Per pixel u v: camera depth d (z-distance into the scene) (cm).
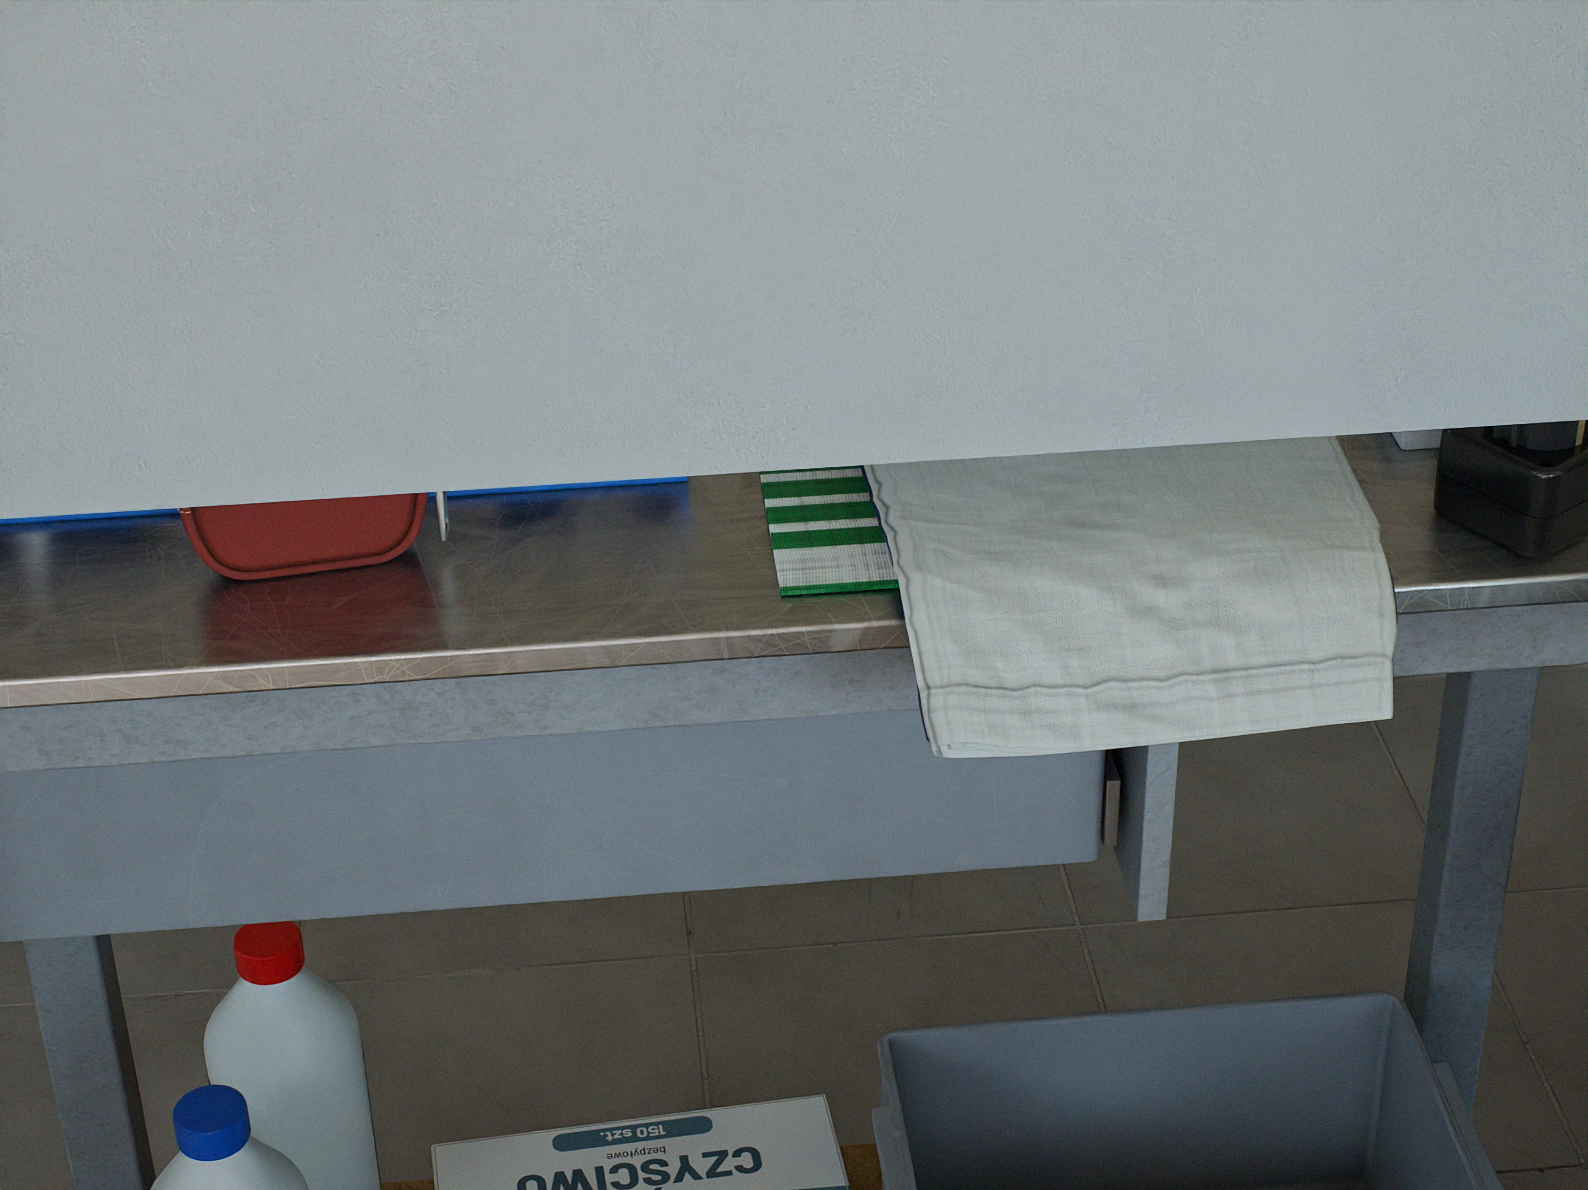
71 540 97.7
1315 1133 164.8
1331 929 219.4
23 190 81.4
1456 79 84.1
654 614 93.1
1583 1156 197.8
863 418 88.3
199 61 79.9
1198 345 88.1
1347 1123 164.6
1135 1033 159.1
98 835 105.3
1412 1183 158.0
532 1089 205.2
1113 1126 162.8
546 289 84.8
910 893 224.1
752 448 88.5
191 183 81.8
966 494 97.1
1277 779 236.4
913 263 85.5
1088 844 110.4
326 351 85.1
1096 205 85.1
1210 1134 164.0
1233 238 86.2
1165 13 82.0
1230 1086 162.1
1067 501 96.6
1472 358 89.3
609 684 96.6
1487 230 86.9
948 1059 158.8
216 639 92.2
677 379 86.9
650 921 221.5
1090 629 91.7
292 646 91.7
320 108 81.0
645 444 88.0
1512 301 88.4
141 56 79.6
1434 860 161.2
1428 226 86.6
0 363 84.3
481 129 81.8
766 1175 156.4
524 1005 213.2
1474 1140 149.6
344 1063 149.3
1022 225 85.2
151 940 220.5
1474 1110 201.8
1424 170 85.6
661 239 84.3
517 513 98.8
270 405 85.9
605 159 82.7
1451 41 83.4
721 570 95.4
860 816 108.5
